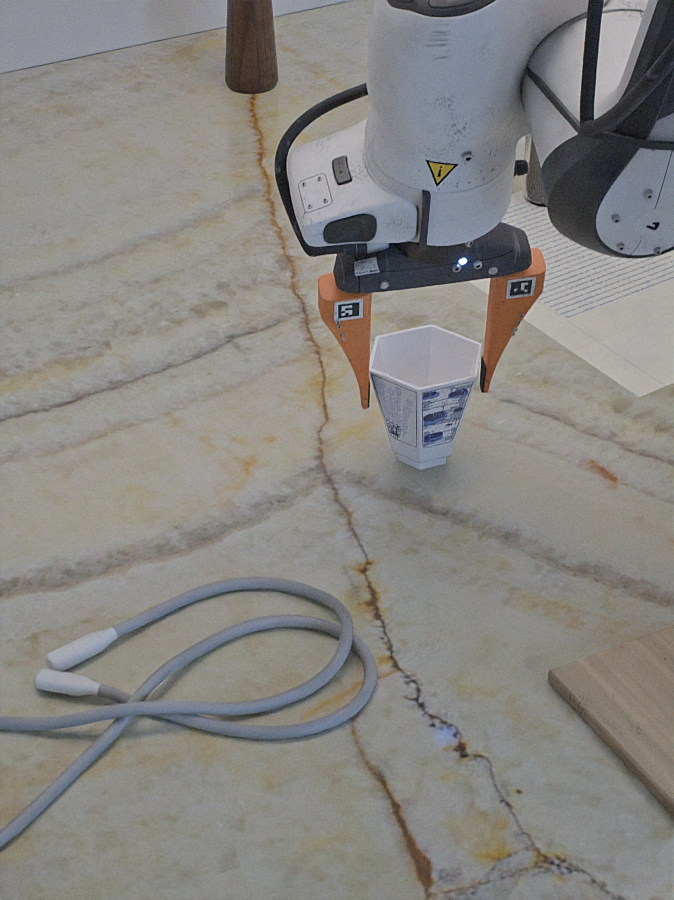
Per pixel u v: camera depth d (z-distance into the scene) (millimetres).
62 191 1776
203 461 1446
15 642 1287
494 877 1124
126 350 1566
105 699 1243
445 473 1434
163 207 1752
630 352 1562
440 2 1100
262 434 1473
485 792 1178
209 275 1658
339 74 1969
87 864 1133
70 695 1246
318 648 1281
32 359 1555
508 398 1511
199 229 1720
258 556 1357
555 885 1120
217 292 1636
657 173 1088
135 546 1367
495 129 1167
